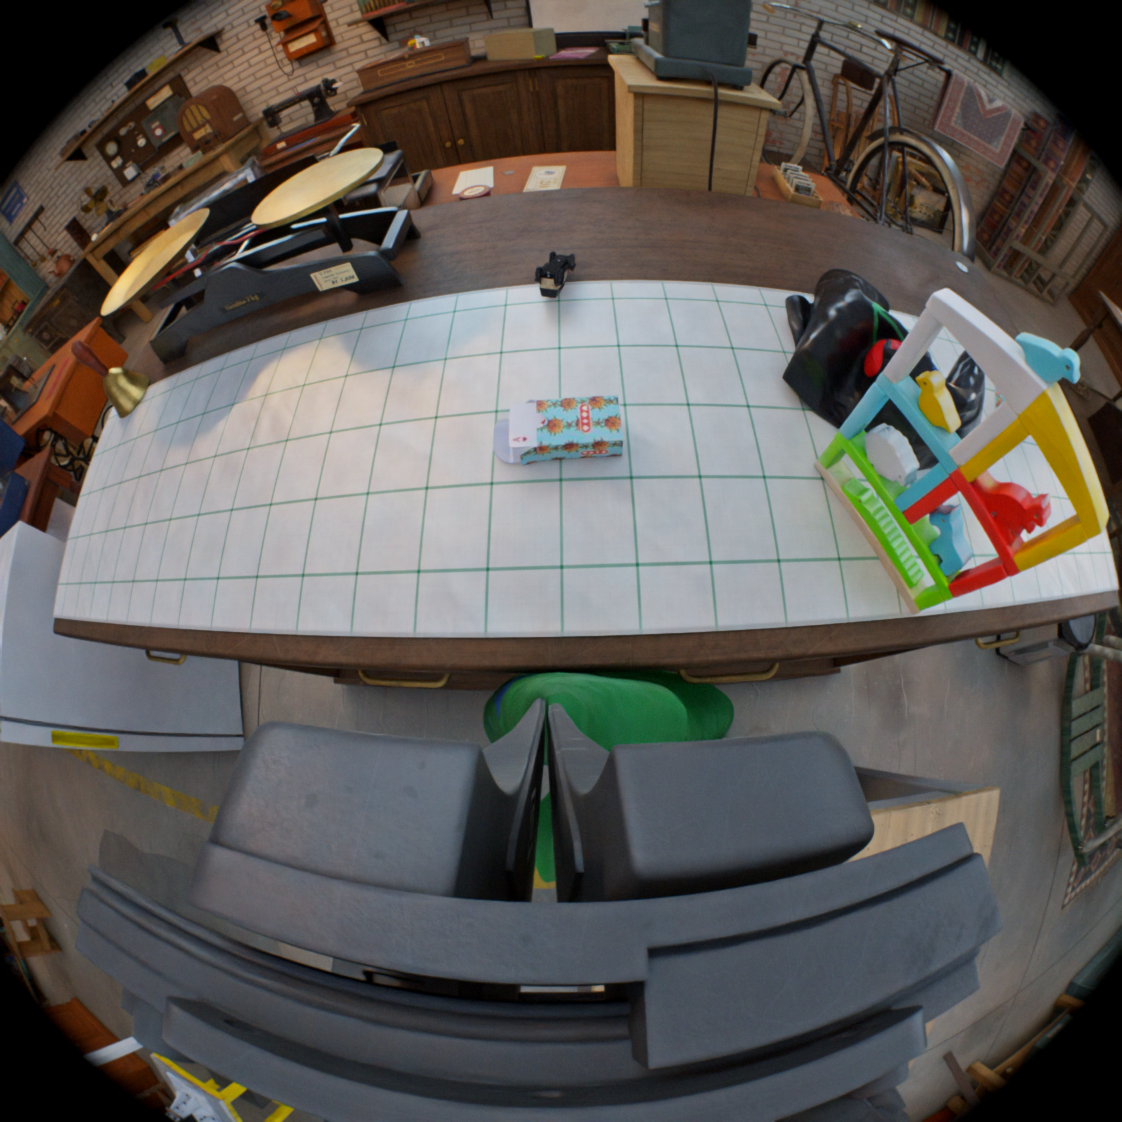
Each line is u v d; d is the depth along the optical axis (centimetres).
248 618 31.5
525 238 41.9
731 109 37.9
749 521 30.6
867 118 70.1
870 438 24.5
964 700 100.7
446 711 114.3
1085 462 10.3
